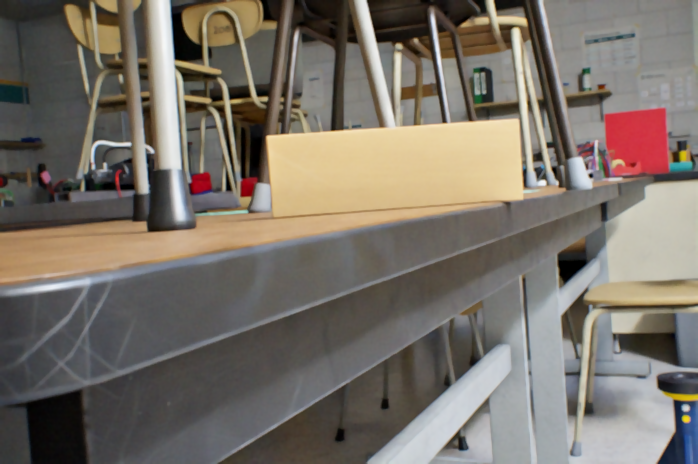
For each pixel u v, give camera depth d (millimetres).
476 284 656
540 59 1244
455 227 491
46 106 8582
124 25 942
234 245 260
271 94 1019
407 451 949
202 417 289
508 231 630
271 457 2321
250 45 3390
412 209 576
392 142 617
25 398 182
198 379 287
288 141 610
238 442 310
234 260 254
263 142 1018
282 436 2519
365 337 433
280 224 449
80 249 313
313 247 307
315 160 612
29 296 182
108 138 8284
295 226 397
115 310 201
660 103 6153
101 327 196
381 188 617
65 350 188
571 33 6383
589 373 2503
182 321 226
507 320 1491
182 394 278
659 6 6115
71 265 217
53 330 186
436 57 1470
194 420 284
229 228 444
